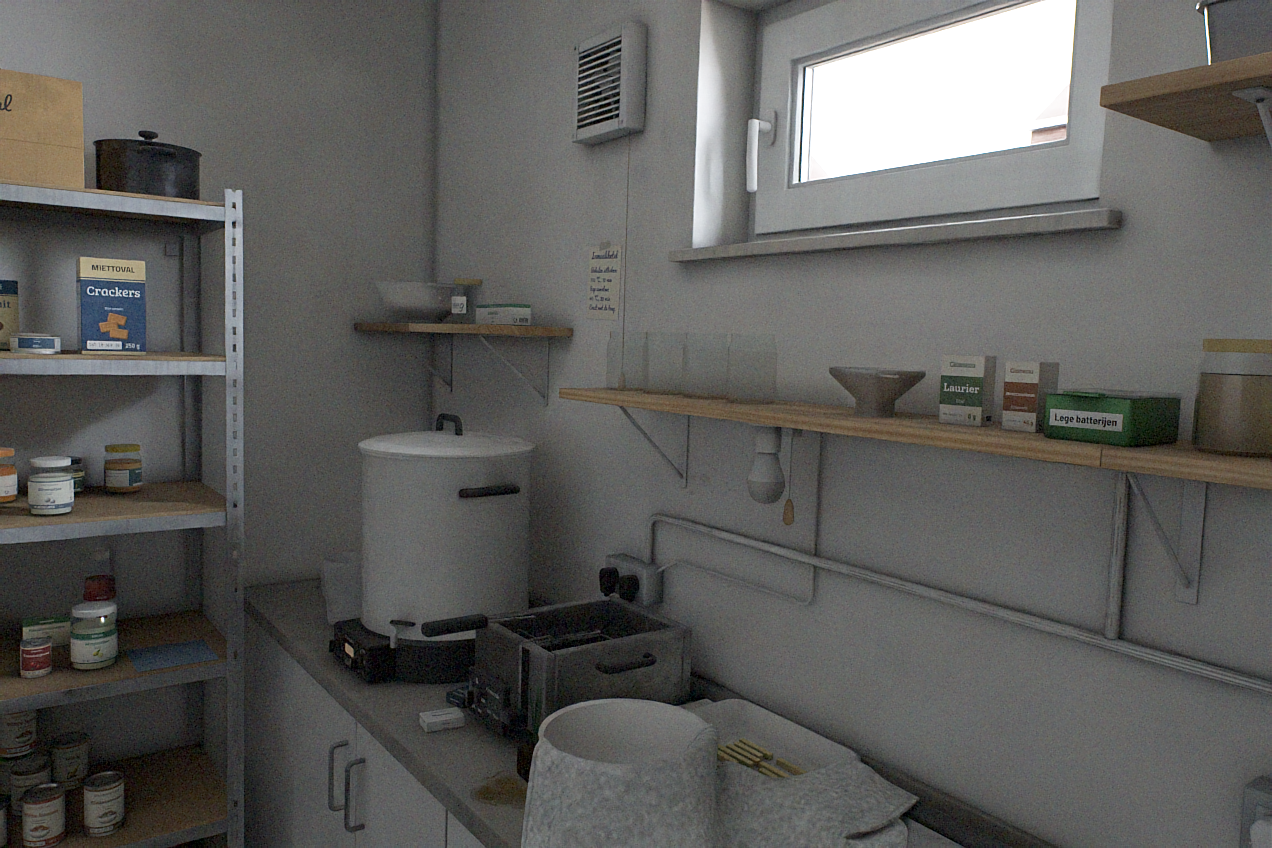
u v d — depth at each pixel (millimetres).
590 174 2097
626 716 1480
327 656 2014
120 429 2332
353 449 2684
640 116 1920
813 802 1282
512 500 1930
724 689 1758
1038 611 1255
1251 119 966
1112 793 1181
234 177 2437
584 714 1461
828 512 1550
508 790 1443
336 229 2602
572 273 2167
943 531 1371
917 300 1398
